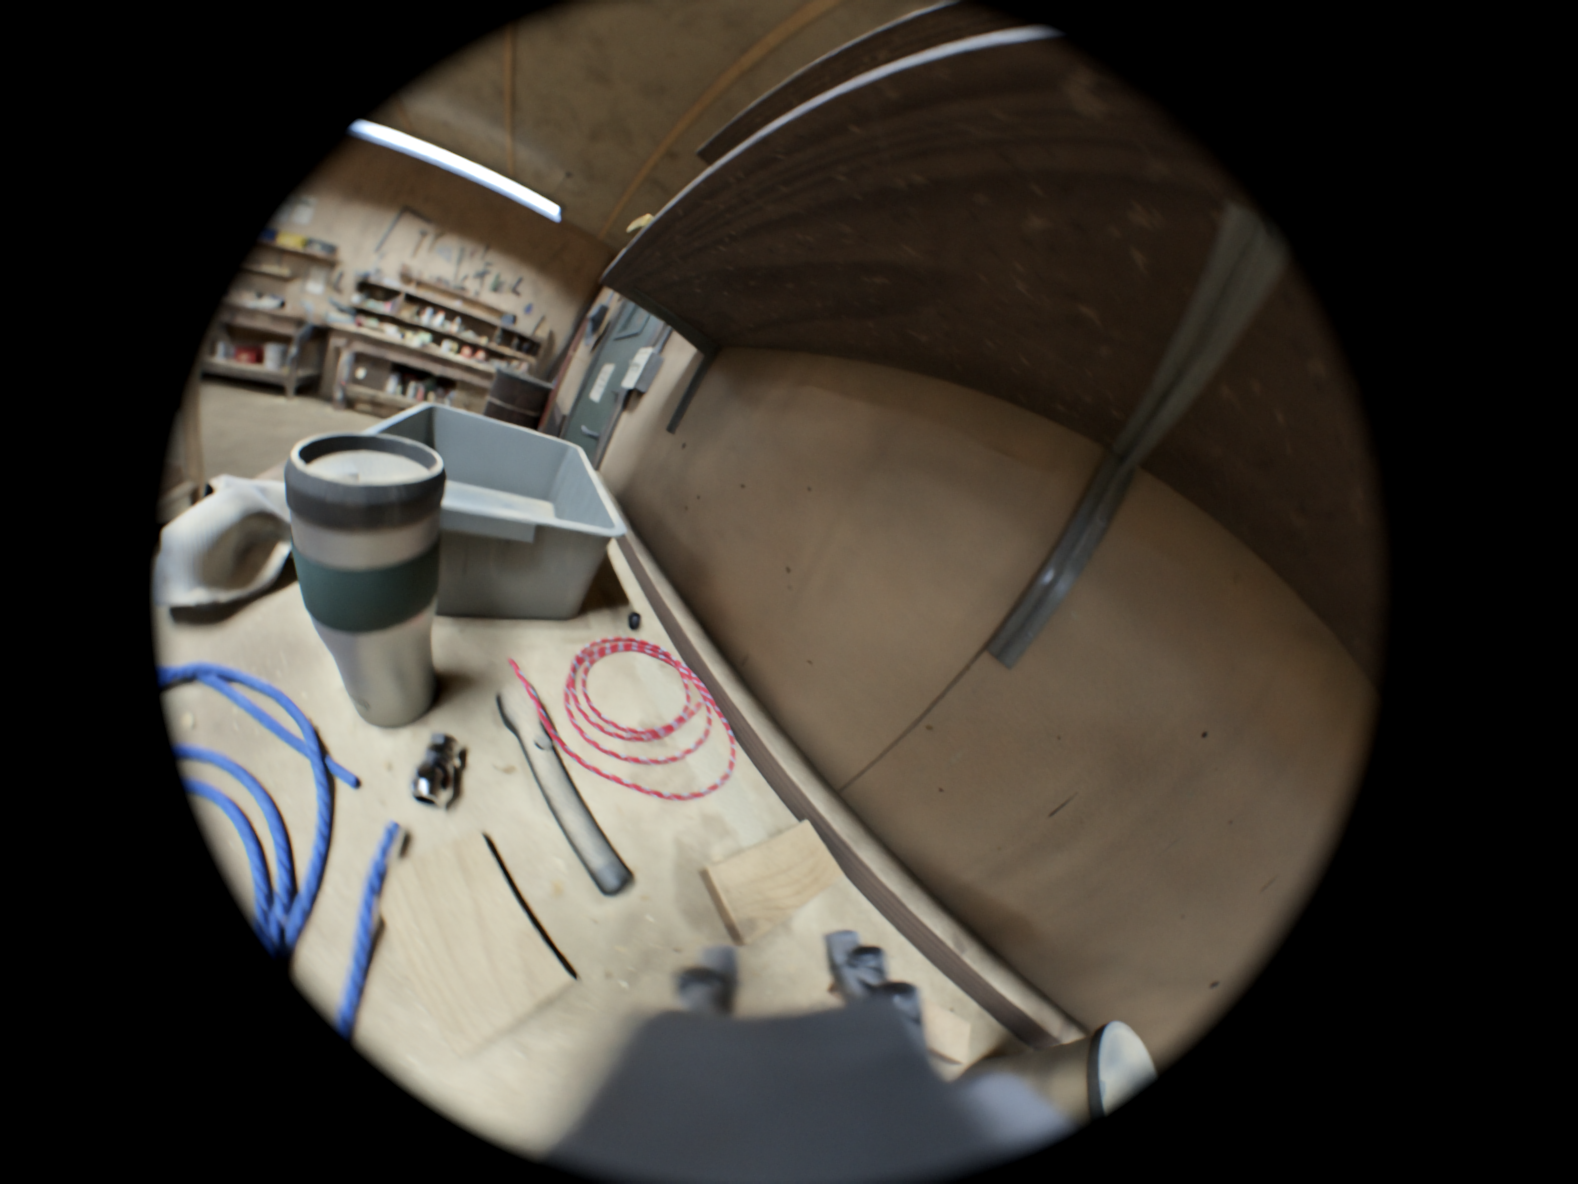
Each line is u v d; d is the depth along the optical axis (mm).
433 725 131
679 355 570
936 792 208
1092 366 100
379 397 1330
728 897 143
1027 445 186
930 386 238
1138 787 108
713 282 247
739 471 393
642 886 136
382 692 94
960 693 210
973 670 206
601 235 1956
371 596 74
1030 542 186
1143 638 126
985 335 143
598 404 982
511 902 81
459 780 119
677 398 538
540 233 1653
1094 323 77
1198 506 96
